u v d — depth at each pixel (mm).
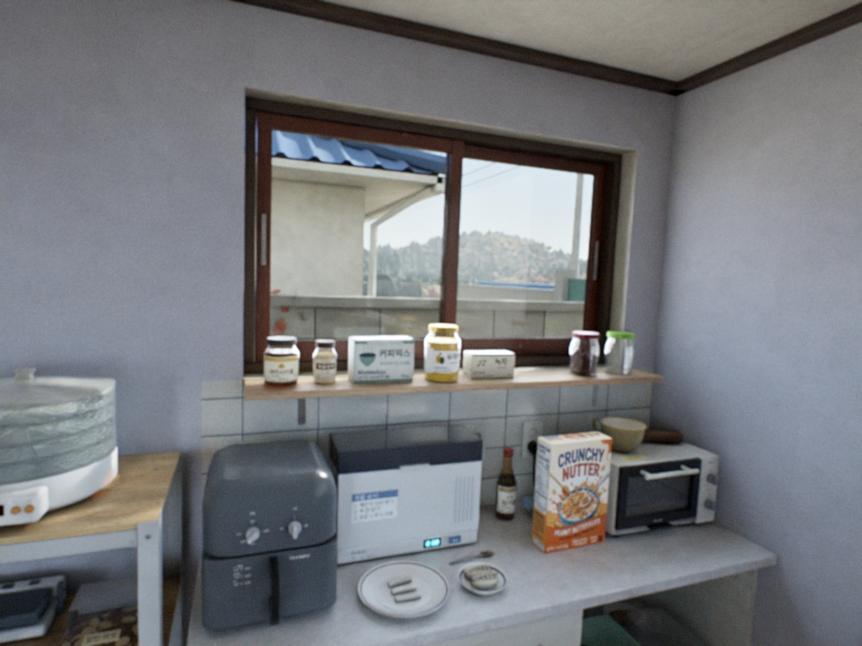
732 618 1508
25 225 1146
